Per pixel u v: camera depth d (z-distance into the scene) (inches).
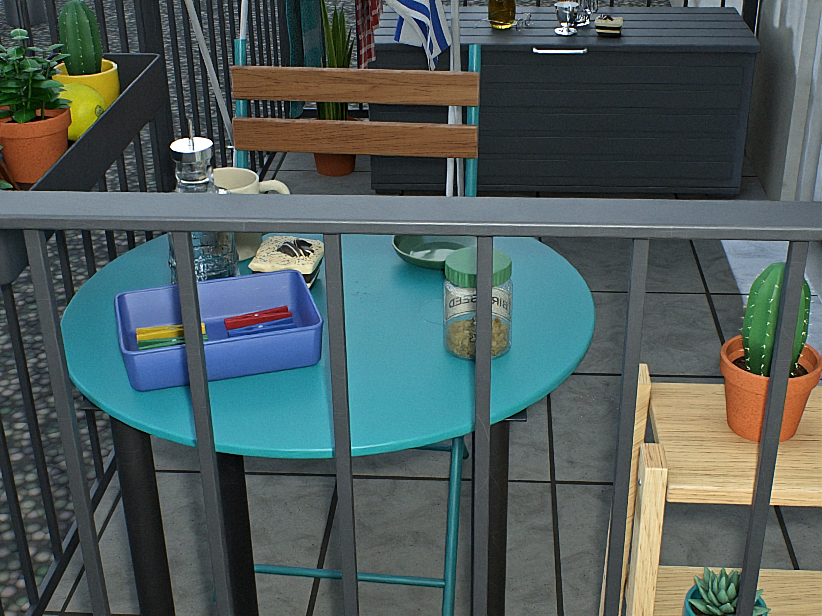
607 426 95.77
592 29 134.58
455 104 74.15
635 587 42.75
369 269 56.27
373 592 78.53
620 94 132.17
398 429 44.06
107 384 47.20
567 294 53.69
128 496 49.24
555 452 92.63
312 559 81.52
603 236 33.21
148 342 49.22
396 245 56.94
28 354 107.42
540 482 89.25
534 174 137.21
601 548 82.26
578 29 134.66
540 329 50.79
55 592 78.90
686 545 82.40
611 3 145.34
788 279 34.26
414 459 91.99
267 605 77.48
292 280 51.87
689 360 105.01
